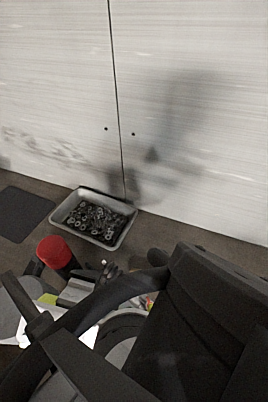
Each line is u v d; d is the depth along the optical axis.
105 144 0.382
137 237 0.448
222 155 0.302
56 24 0.253
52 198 0.541
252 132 0.260
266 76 0.211
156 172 0.385
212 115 0.263
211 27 0.199
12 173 0.623
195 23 0.202
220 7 0.186
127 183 0.448
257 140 0.265
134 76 0.265
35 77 0.328
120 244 0.436
